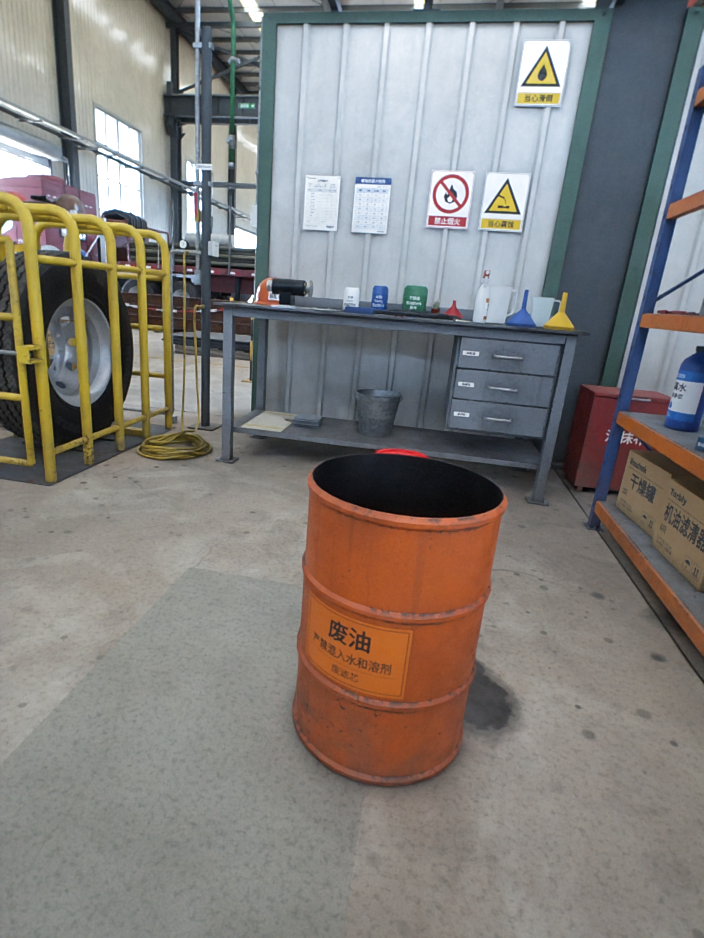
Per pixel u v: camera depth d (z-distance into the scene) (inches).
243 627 59.52
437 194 119.53
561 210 115.65
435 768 42.36
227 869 34.57
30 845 35.09
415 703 39.10
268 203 127.10
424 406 133.97
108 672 51.10
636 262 115.69
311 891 33.67
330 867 35.17
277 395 141.31
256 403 135.00
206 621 60.07
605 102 109.29
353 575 36.98
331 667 40.07
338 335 133.61
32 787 39.07
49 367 128.37
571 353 96.57
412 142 118.17
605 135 110.89
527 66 109.56
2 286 96.17
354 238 126.31
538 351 97.64
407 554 35.27
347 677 39.35
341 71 116.43
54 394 106.58
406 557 35.34
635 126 109.46
